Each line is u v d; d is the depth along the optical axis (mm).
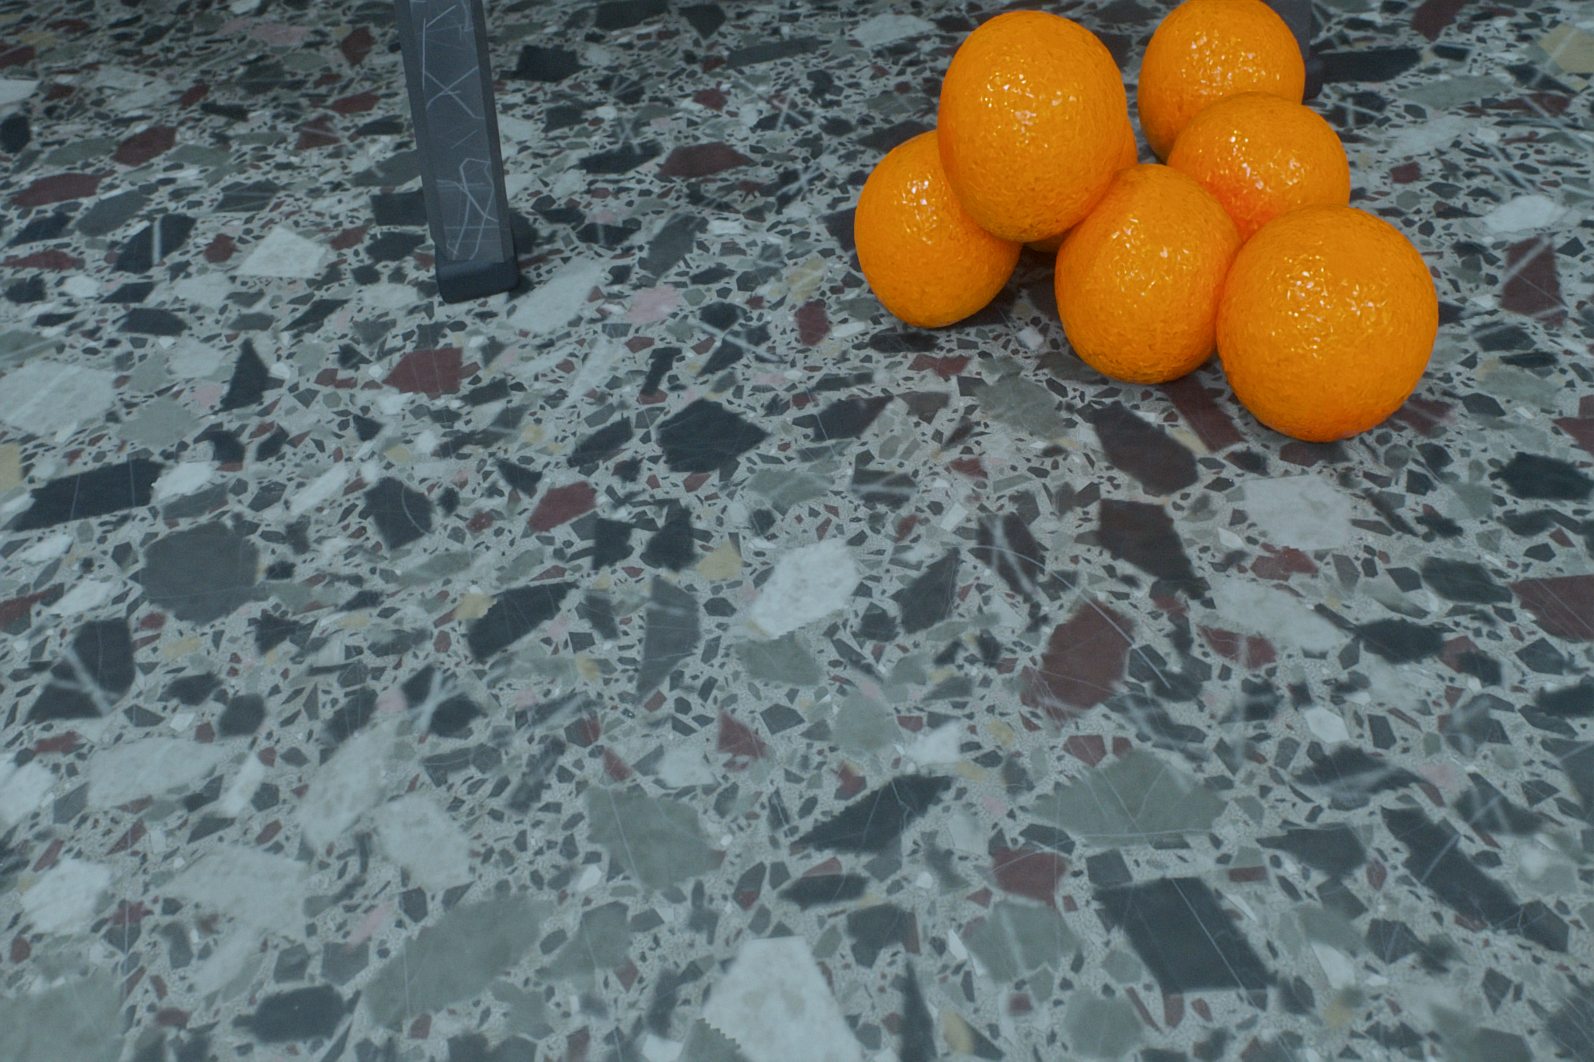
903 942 312
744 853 333
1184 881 317
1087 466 422
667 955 316
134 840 356
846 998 304
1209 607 376
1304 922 307
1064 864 323
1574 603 365
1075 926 311
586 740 364
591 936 321
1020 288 495
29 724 389
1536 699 345
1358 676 354
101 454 476
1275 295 392
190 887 343
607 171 588
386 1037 309
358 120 645
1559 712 341
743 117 612
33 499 461
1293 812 327
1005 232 421
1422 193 511
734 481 434
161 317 536
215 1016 317
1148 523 402
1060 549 398
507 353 497
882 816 337
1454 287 468
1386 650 360
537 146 611
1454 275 473
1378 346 383
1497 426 417
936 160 448
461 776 359
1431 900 308
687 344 490
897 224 448
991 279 457
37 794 370
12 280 566
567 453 452
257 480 458
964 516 412
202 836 354
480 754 364
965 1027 297
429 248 556
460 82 486
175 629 410
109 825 360
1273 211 440
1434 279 473
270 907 337
